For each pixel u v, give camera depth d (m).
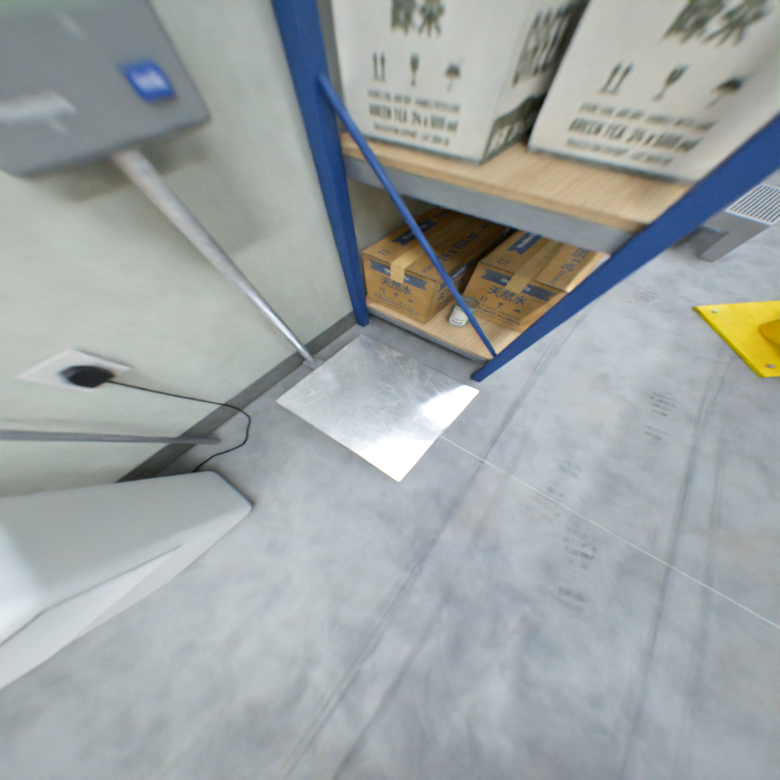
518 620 0.560
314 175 0.447
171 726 0.493
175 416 0.618
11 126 0.182
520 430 0.768
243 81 0.302
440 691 0.510
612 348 0.908
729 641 0.538
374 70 0.322
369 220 0.631
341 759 0.470
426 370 0.788
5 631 0.244
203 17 0.251
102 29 0.181
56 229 0.277
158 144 0.288
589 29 0.262
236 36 0.274
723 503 0.664
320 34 0.292
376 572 0.605
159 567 0.437
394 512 0.666
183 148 0.305
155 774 0.465
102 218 0.297
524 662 0.528
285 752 0.475
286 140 0.378
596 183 0.330
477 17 0.245
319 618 0.566
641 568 0.601
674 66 0.254
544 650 0.536
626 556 0.612
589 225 0.318
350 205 0.501
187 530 0.452
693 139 0.286
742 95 0.249
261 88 0.318
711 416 0.780
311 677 0.522
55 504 0.350
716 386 0.829
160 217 0.334
